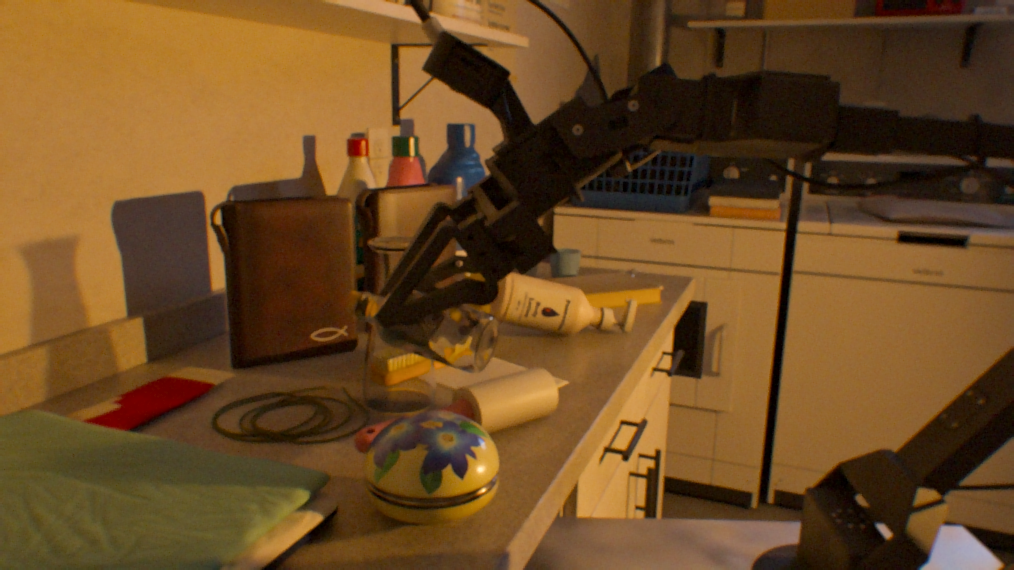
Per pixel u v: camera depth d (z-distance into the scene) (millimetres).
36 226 810
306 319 957
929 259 2054
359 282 1218
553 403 784
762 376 2235
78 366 853
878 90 2688
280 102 1162
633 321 1169
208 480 563
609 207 2327
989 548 2187
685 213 2274
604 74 2953
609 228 2310
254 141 1116
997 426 489
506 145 456
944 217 2119
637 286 1276
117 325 898
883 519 497
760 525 782
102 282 895
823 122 428
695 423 2340
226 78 1050
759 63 2812
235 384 879
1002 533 2142
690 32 2877
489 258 437
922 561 480
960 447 493
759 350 2222
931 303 2074
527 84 2164
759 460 2291
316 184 1269
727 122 453
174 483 559
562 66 2449
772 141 434
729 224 2175
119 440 626
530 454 716
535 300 1033
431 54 433
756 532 769
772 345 2207
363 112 1381
